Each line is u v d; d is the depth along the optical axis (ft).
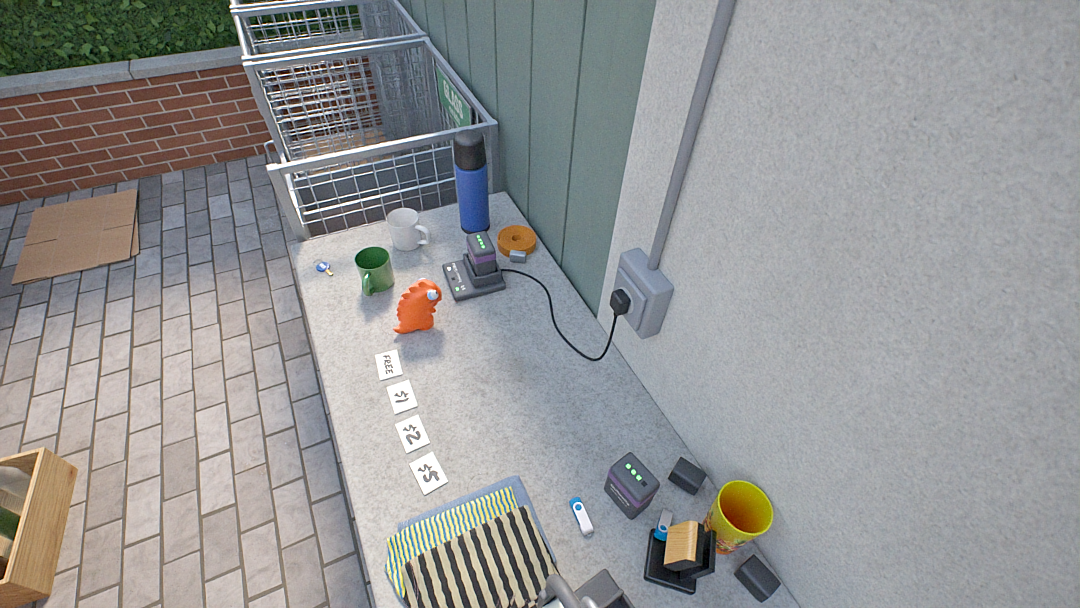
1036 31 1.123
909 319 1.590
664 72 2.266
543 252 4.219
